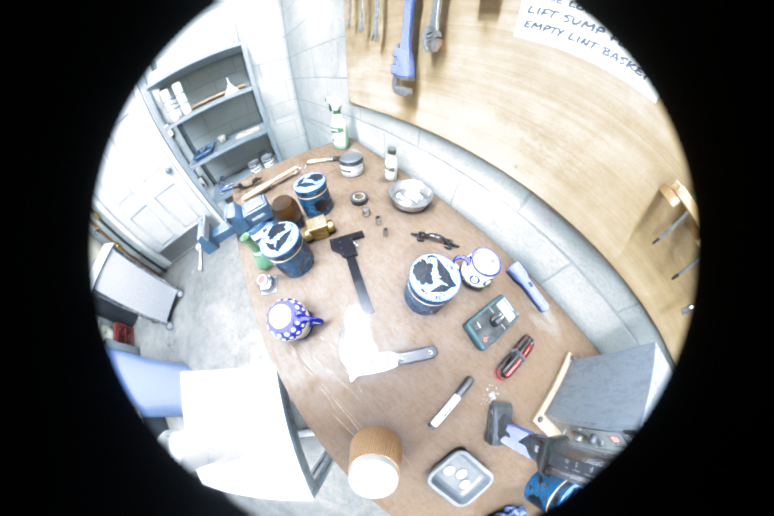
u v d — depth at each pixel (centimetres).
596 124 15.8
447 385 30.4
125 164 43.7
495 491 14.6
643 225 15.0
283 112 128.9
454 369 32.3
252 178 68.1
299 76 98.9
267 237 35.3
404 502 15.0
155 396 33.2
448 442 23.2
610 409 10.9
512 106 26.5
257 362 92.9
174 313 96.8
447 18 21.3
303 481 21.0
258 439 25.8
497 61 22.3
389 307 39.9
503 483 15.6
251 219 44.9
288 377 29.0
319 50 62.6
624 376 12.9
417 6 22.2
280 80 104.7
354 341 34.9
